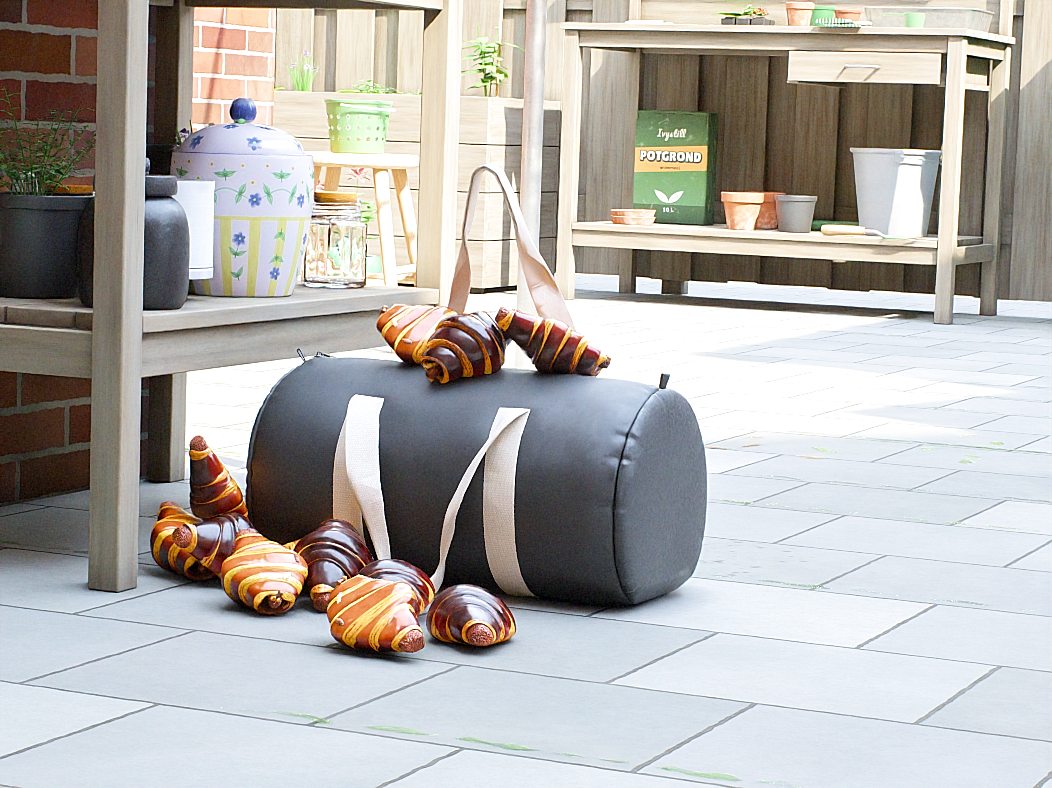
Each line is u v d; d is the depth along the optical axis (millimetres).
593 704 2331
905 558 3215
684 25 7718
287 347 3108
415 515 2836
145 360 2827
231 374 5256
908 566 3155
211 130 3148
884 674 2507
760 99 8239
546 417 2795
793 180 8213
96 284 2774
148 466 3667
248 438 4202
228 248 3124
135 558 2820
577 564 2760
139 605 2729
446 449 2820
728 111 8287
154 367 2844
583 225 7918
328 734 2181
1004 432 4682
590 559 2752
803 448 4330
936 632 2733
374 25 8811
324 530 2756
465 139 8061
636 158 8146
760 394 5224
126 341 2772
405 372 2925
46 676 2368
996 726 2299
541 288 2947
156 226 2862
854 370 5852
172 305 2892
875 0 8023
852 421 4777
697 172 8077
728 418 4755
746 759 2144
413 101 8127
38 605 2710
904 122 8047
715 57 8325
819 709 2343
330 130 5986
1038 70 7860
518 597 2853
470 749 2145
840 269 8204
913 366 6012
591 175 8504
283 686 2360
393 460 2846
